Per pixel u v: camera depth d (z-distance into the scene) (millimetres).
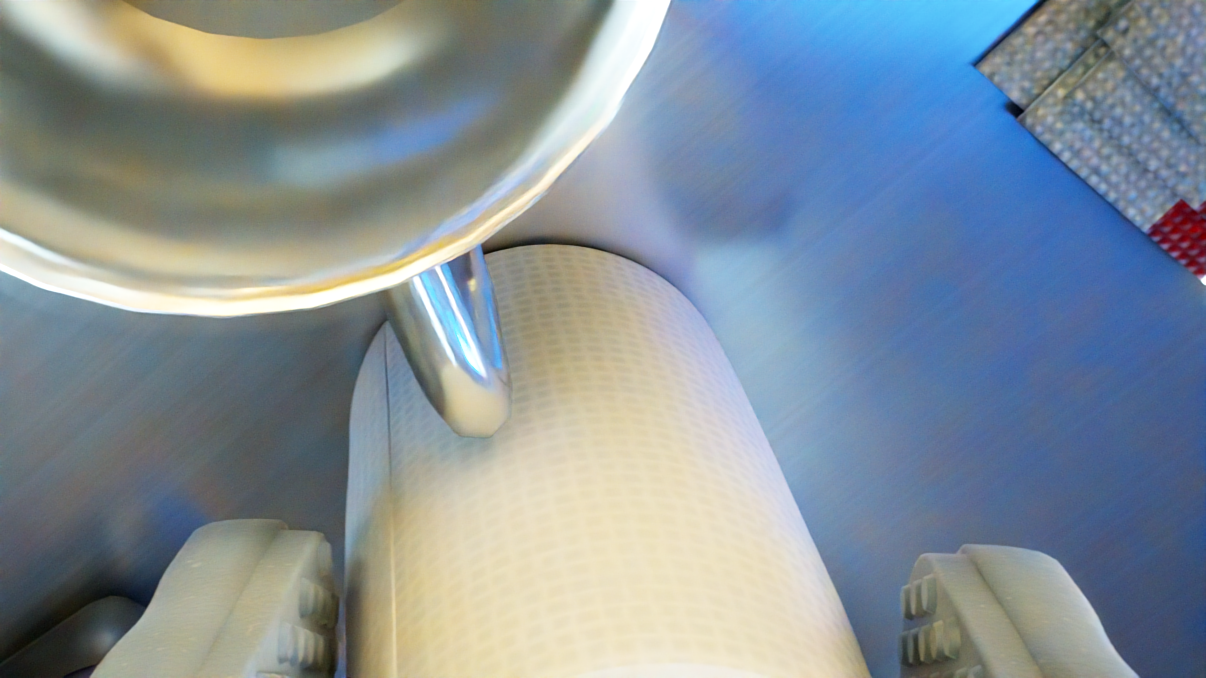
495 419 134
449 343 127
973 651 117
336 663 143
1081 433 198
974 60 178
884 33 175
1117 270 190
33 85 136
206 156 138
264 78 157
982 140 182
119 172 131
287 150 140
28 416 184
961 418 196
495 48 138
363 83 151
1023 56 176
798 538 139
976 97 179
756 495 140
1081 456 199
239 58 161
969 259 187
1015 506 201
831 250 185
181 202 129
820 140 180
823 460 196
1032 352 193
